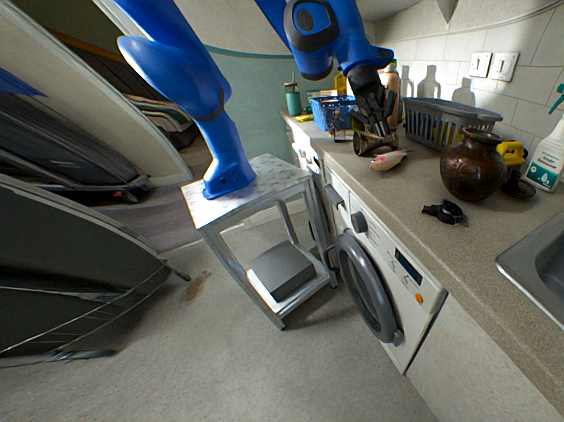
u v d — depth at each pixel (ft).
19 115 4.958
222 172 1.915
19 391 2.577
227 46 2.830
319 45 1.075
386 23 2.804
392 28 2.751
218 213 1.755
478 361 1.011
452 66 2.246
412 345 1.882
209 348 2.936
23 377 2.671
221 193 1.984
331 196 2.052
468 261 0.906
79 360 2.745
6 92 4.698
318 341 3.334
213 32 2.710
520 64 1.615
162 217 5.572
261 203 2.052
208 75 1.428
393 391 2.843
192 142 12.733
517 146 1.605
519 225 1.139
